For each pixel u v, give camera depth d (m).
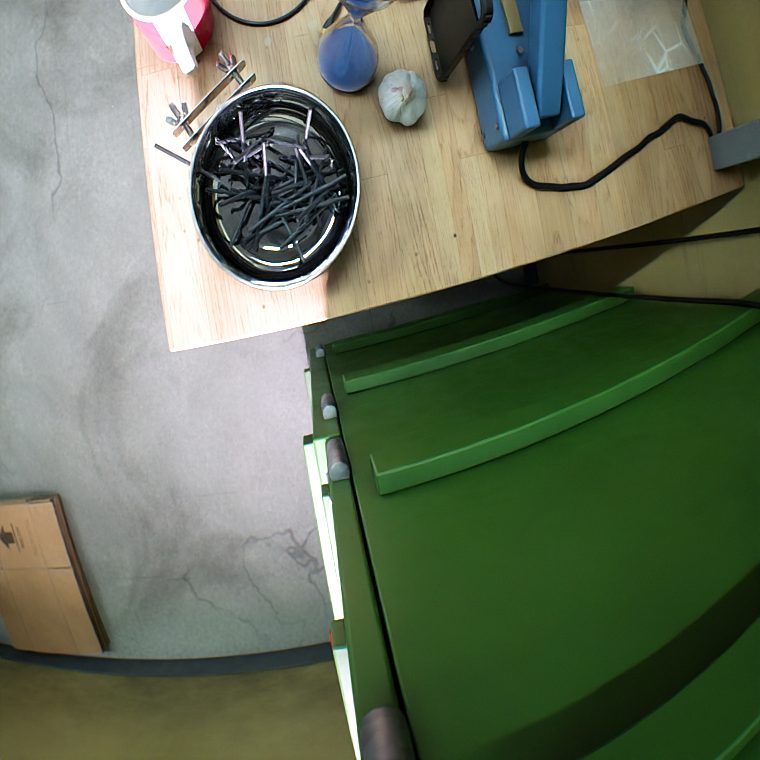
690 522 0.200
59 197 1.357
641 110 0.504
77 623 1.134
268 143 0.435
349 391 0.731
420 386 0.677
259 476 1.272
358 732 0.154
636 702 0.111
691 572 0.163
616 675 0.131
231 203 0.479
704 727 0.065
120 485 1.256
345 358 1.008
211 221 0.469
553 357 0.615
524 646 0.176
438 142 0.494
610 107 0.504
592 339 0.628
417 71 0.503
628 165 0.496
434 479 0.386
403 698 0.169
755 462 0.209
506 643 0.183
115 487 1.255
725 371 0.351
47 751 0.716
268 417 1.294
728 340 0.402
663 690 0.107
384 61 0.503
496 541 0.273
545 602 0.201
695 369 0.390
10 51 1.413
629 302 0.744
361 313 1.334
